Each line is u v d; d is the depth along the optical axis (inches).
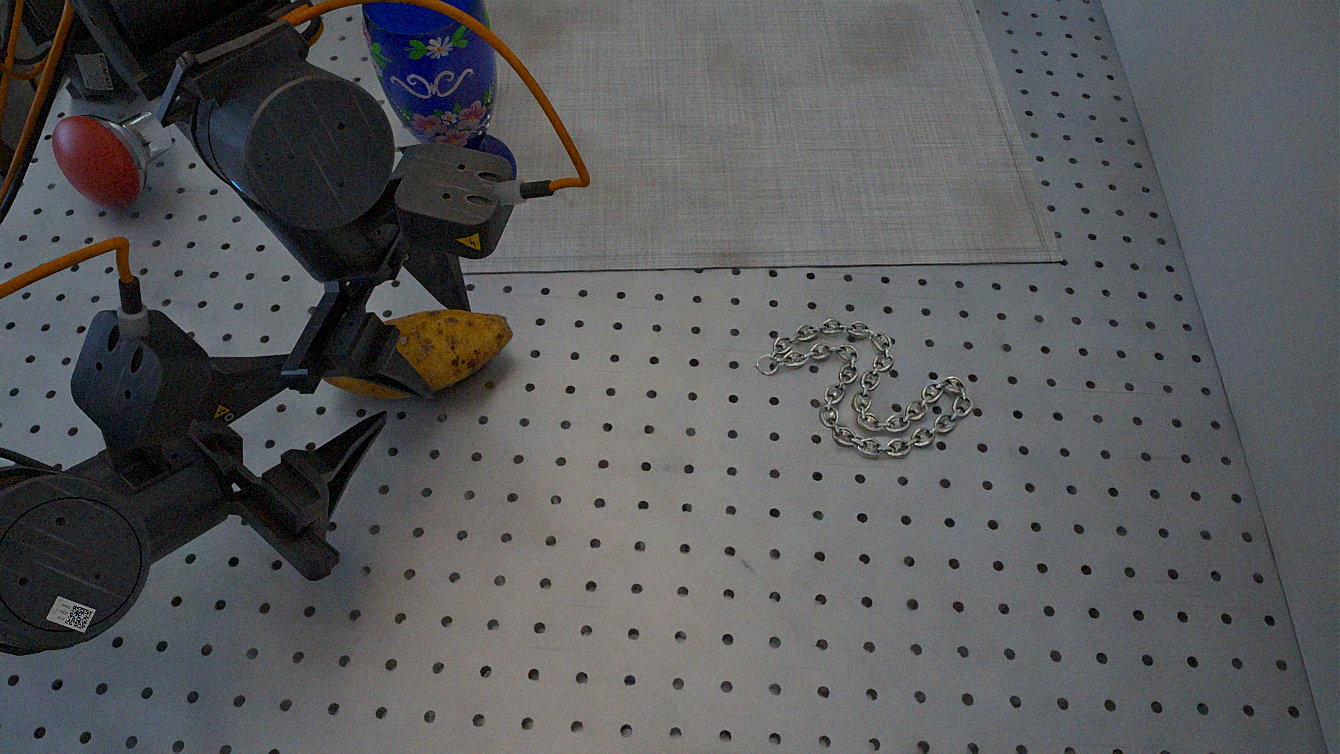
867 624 18.84
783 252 23.92
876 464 20.80
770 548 19.70
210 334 22.45
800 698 18.04
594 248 23.91
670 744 17.55
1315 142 18.93
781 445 21.03
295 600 18.94
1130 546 19.80
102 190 23.51
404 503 20.14
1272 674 18.32
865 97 27.12
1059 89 27.61
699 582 19.28
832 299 23.25
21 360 21.98
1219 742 17.61
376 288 23.26
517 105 26.75
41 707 17.67
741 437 21.12
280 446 20.84
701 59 27.92
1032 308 23.19
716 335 22.62
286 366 16.68
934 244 24.14
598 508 20.15
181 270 23.54
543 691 18.05
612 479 20.52
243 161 12.88
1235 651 18.58
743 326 22.77
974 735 17.69
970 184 25.32
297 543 16.25
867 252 23.96
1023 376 22.10
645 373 22.01
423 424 21.20
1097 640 18.70
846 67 27.83
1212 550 19.76
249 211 24.59
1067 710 17.95
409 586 19.15
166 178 25.23
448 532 19.80
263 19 14.33
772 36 28.55
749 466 20.73
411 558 19.47
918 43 28.50
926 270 23.79
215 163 14.13
